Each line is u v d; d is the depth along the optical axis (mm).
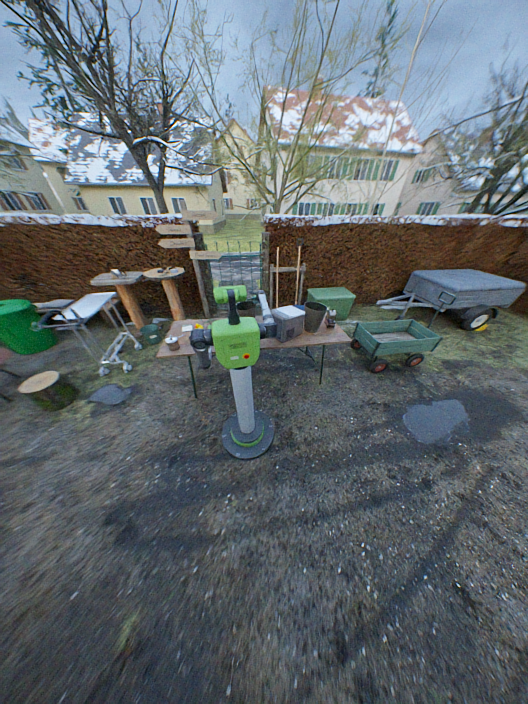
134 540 1307
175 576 1181
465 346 3163
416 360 2656
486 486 1575
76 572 1191
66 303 3218
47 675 930
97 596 1119
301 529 1357
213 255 3056
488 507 1464
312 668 949
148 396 2290
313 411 2139
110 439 1868
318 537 1325
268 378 2544
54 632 1024
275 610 1085
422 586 1157
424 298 3608
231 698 890
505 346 3171
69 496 1501
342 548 1283
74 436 1889
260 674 936
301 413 2117
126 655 973
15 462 1695
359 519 1403
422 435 1923
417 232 3652
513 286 3147
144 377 2542
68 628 1034
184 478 1605
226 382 2481
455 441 1876
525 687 915
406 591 1141
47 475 1616
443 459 1741
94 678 925
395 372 2653
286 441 1864
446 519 1406
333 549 1279
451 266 4203
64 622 1049
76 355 2902
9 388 2374
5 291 3315
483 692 905
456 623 1055
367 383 2484
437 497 1513
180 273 2910
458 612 1084
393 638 1017
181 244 2932
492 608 1095
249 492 1530
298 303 3946
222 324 1104
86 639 1008
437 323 3784
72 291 3442
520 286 3162
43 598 1112
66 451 1774
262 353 2974
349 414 2112
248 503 1474
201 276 3366
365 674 938
